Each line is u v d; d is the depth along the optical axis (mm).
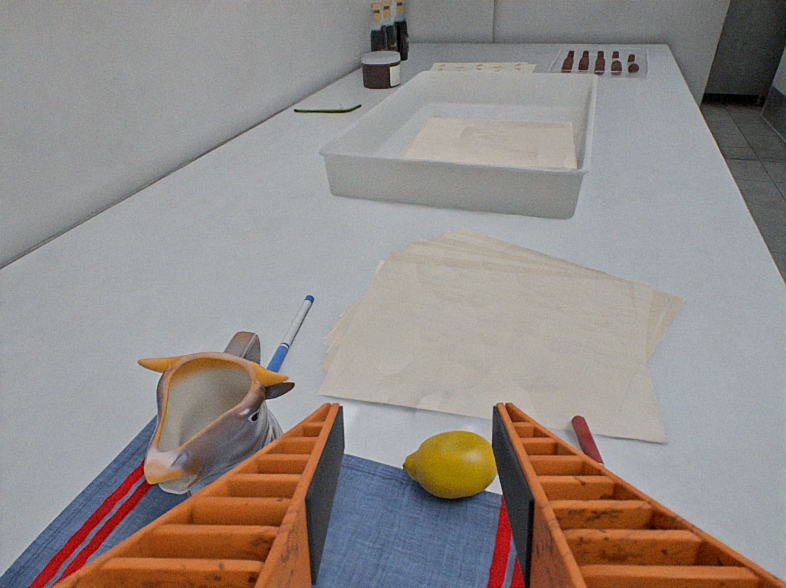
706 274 609
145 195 894
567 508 88
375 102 1337
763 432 417
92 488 403
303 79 1392
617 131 1053
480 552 346
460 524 364
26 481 413
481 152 799
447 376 482
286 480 99
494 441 133
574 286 595
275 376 352
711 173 854
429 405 453
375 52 1466
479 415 441
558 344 513
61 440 446
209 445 332
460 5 1951
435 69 1609
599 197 798
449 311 565
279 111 1295
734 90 4172
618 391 456
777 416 430
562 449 111
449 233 722
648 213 746
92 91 799
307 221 778
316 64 1446
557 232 712
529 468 101
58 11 729
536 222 739
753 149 3425
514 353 505
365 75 1443
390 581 334
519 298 580
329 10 1468
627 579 72
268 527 84
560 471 105
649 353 500
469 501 378
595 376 473
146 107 904
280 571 77
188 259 700
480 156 785
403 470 403
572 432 427
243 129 1176
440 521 366
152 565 75
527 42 1963
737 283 591
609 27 1848
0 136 681
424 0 1982
